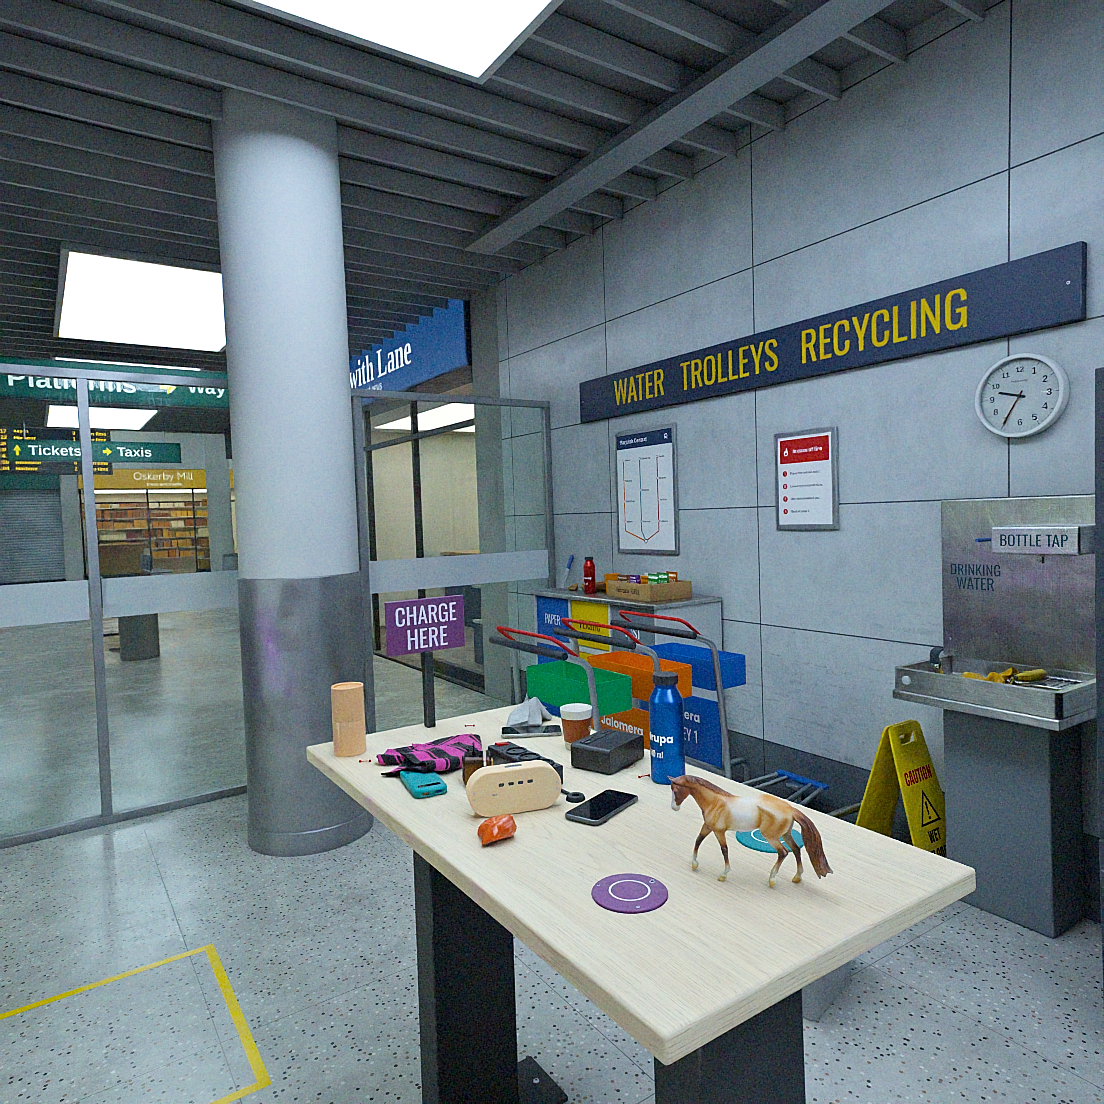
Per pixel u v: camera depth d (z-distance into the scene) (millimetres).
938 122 3045
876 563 3355
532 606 5730
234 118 3348
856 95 3329
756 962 928
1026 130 2789
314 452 3450
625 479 4716
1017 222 2824
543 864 1201
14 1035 2337
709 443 4140
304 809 3463
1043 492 2794
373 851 3476
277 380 3384
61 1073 2165
